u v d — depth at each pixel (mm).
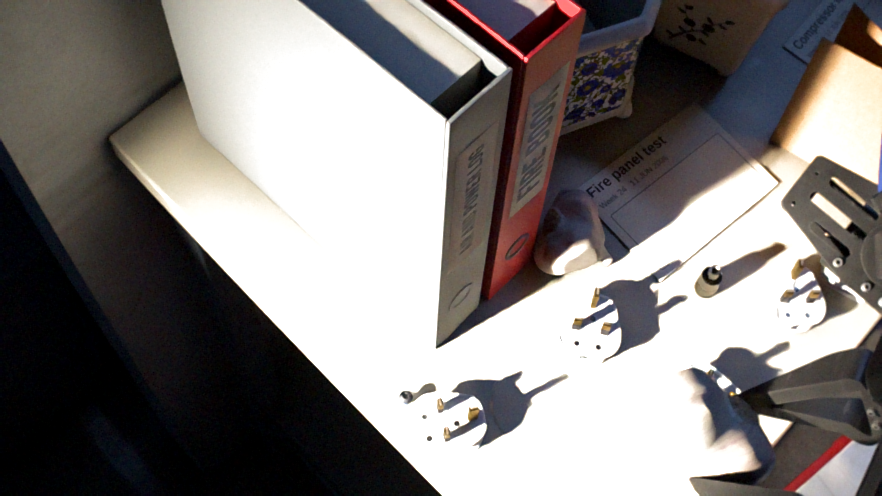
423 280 758
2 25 742
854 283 672
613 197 907
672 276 880
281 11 621
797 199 682
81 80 853
